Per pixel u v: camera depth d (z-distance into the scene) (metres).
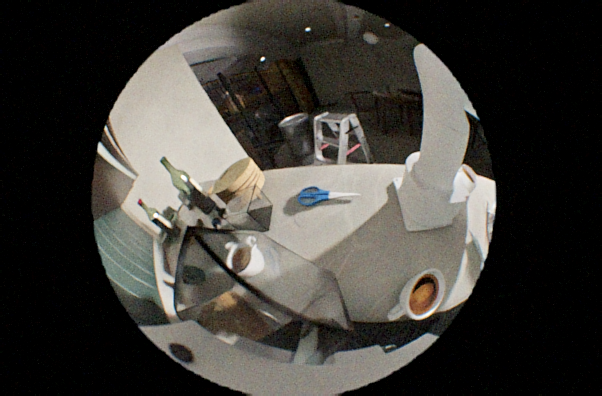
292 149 1.869
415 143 1.344
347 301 0.135
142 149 0.439
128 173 0.206
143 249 0.258
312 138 1.721
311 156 1.881
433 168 0.094
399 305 0.080
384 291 0.119
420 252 0.121
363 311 0.113
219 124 1.109
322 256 0.200
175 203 0.799
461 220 0.083
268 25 0.662
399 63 1.375
